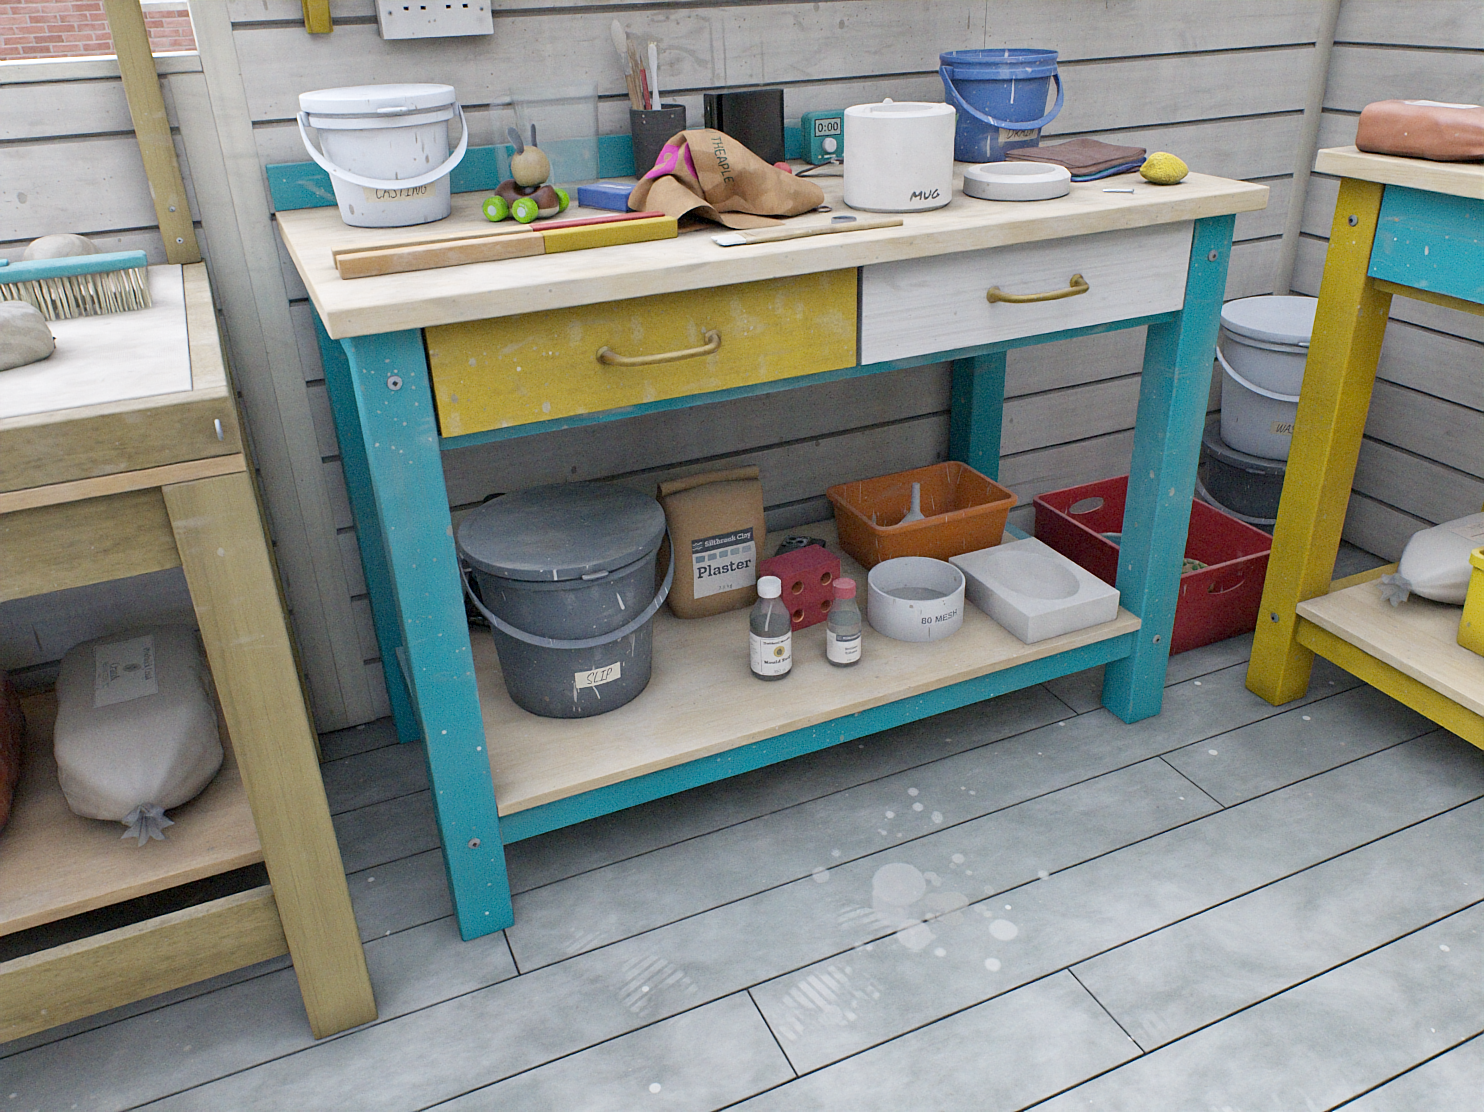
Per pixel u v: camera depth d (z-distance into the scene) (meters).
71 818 1.420
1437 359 2.204
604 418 1.347
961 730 1.931
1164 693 2.010
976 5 1.927
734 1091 1.328
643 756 1.561
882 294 1.410
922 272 1.421
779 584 1.663
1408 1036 1.368
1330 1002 1.415
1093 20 2.028
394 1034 1.413
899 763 1.857
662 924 1.562
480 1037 1.406
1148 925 1.535
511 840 1.526
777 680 1.715
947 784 1.807
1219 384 2.505
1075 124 2.097
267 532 1.714
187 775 1.395
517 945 1.536
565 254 1.314
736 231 1.398
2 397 1.078
